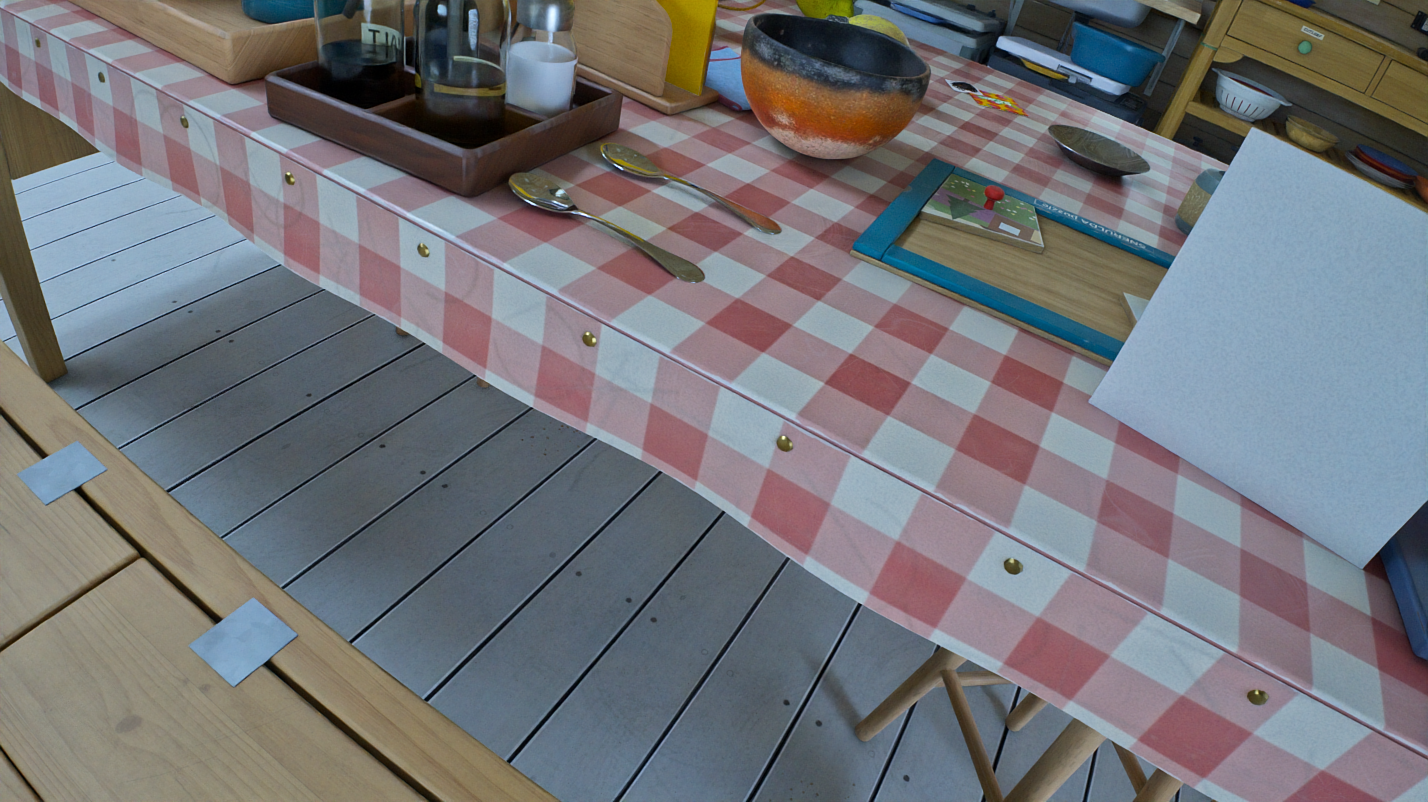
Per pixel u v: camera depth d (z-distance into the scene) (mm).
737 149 596
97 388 1235
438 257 426
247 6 591
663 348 382
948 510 343
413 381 1422
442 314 446
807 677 1127
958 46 2798
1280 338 352
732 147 597
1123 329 496
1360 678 308
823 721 1079
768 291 443
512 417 1406
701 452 401
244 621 534
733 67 743
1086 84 2668
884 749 1065
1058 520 345
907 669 1174
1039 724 1145
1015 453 376
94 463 601
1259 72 2835
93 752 440
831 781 1014
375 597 1073
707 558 1255
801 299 444
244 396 1300
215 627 525
